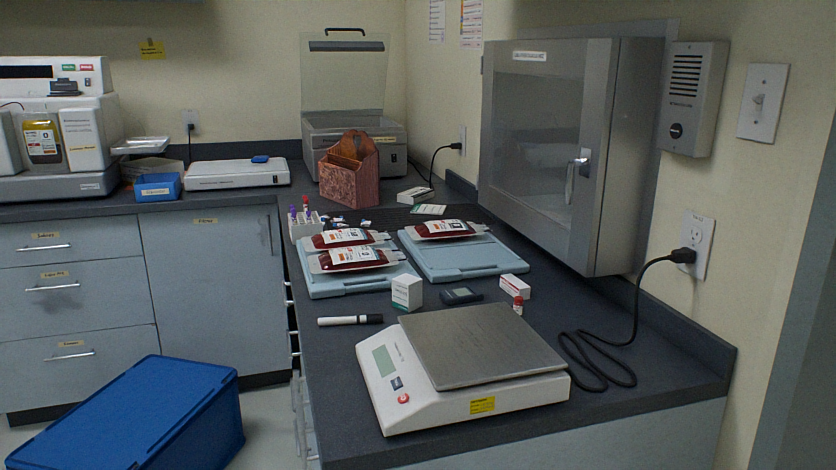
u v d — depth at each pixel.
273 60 2.571
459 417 0.801
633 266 1.153
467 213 1.837
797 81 0.770
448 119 2.203
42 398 2.081
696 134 0.911
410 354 0.896
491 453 0.822
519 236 1.625
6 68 2.013
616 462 0.911
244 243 2.121
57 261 1.945
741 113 0.858
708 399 0.930
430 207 1.880
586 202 1.098
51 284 1.963
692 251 0.970
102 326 2.062
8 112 1.906
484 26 1.782
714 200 0.933
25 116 1.940
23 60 2.029
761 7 0.814
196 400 1.803
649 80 1.023
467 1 1.896
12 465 1.519
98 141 1.954
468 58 1.939
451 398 0.787
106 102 2.091
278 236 2.152
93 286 2.008
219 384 1.889
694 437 0.950
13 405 2.057
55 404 2.103
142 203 1.951
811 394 0.819
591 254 1.111
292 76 2.617
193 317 2.154
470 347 0.882
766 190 0.834
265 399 2.325
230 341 2.231
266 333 2.266
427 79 2.423
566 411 0.844
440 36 2.199
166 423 1.693
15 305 1.950
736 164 0.883
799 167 0.779
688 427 0.936
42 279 1.949
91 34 2.329
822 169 0.735
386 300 1.211
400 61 2.745
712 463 0.987
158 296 2.088
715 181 0.927
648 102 1.037
